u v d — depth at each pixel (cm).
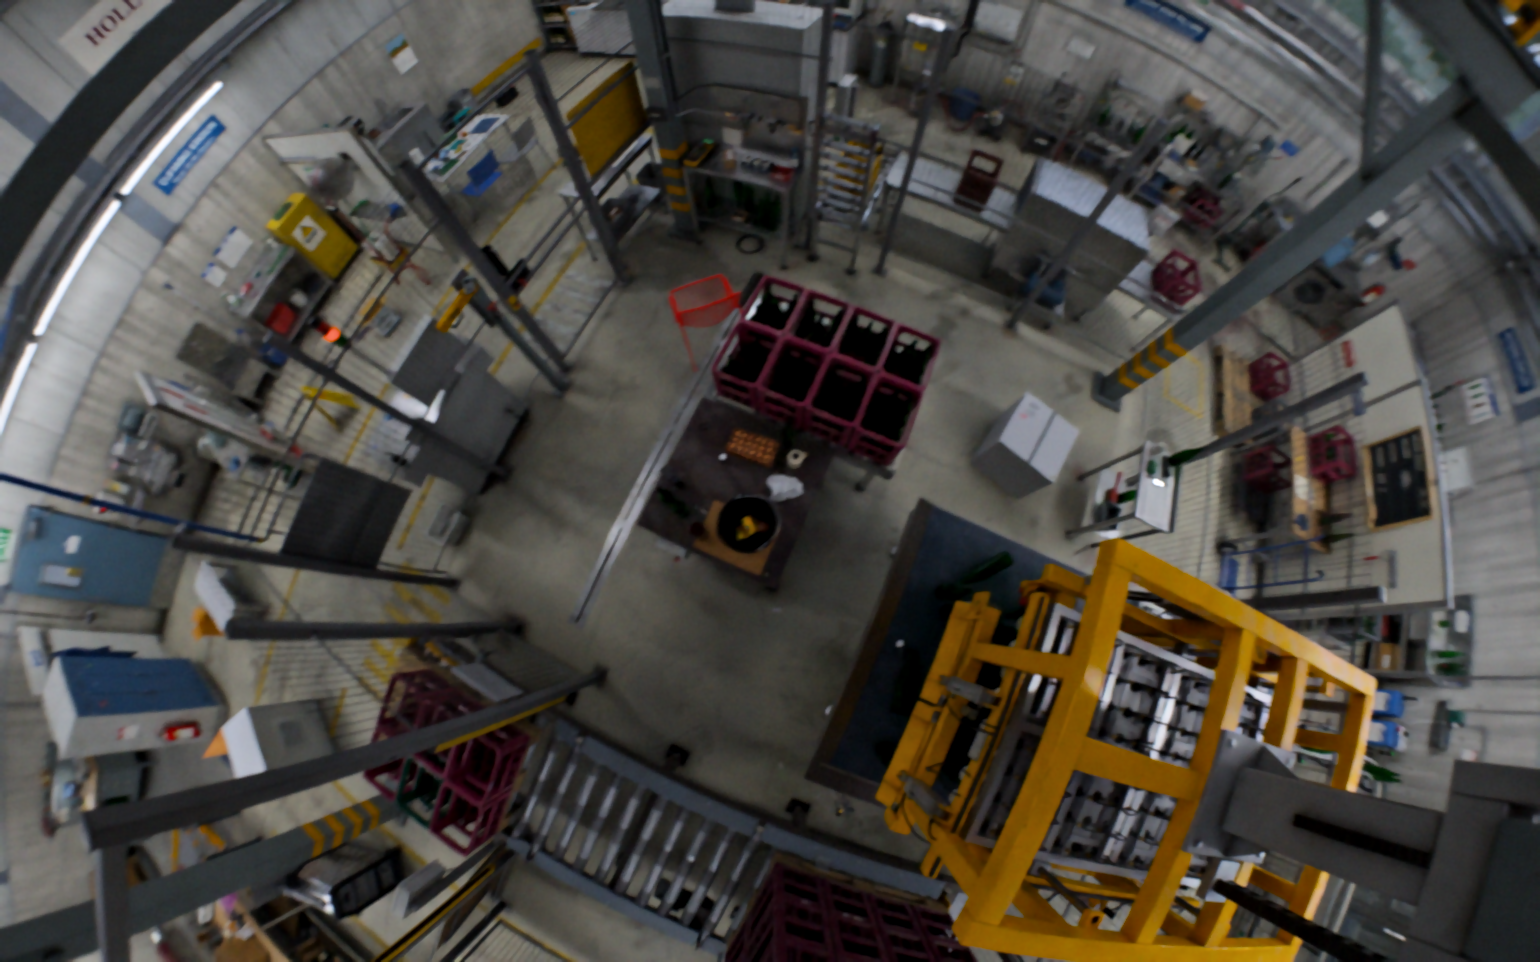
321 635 140.9
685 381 366.4
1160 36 272.2
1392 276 281.3
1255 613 86.2
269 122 255.2
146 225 182.6
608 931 252.2
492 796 202.8
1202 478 339.8
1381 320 207.0
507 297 267.2
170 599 308.6
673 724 298.3
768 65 244.4
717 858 230.5
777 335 262.8
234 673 294.3
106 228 144.3
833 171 281.7
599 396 364.4
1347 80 168.8
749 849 232.2
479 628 263.6
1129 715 117.9
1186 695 113.9
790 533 268.3
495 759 230.9
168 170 179.6
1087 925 73.4
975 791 109.7
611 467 348.1
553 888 261.0
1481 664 147.2
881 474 286.6
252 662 298.9
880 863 227.2
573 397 364.7
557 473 347.4
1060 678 93.8
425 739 124.7
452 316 223.8
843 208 313.4
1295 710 77.9
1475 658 155.8
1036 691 119.4
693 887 264.7
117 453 221.7
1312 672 85.4
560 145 241.2
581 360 374.0
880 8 395.0
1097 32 308.1
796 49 226.6
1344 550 221.1
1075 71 363.5
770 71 244.9
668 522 270.8
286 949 191.7
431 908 247.7
